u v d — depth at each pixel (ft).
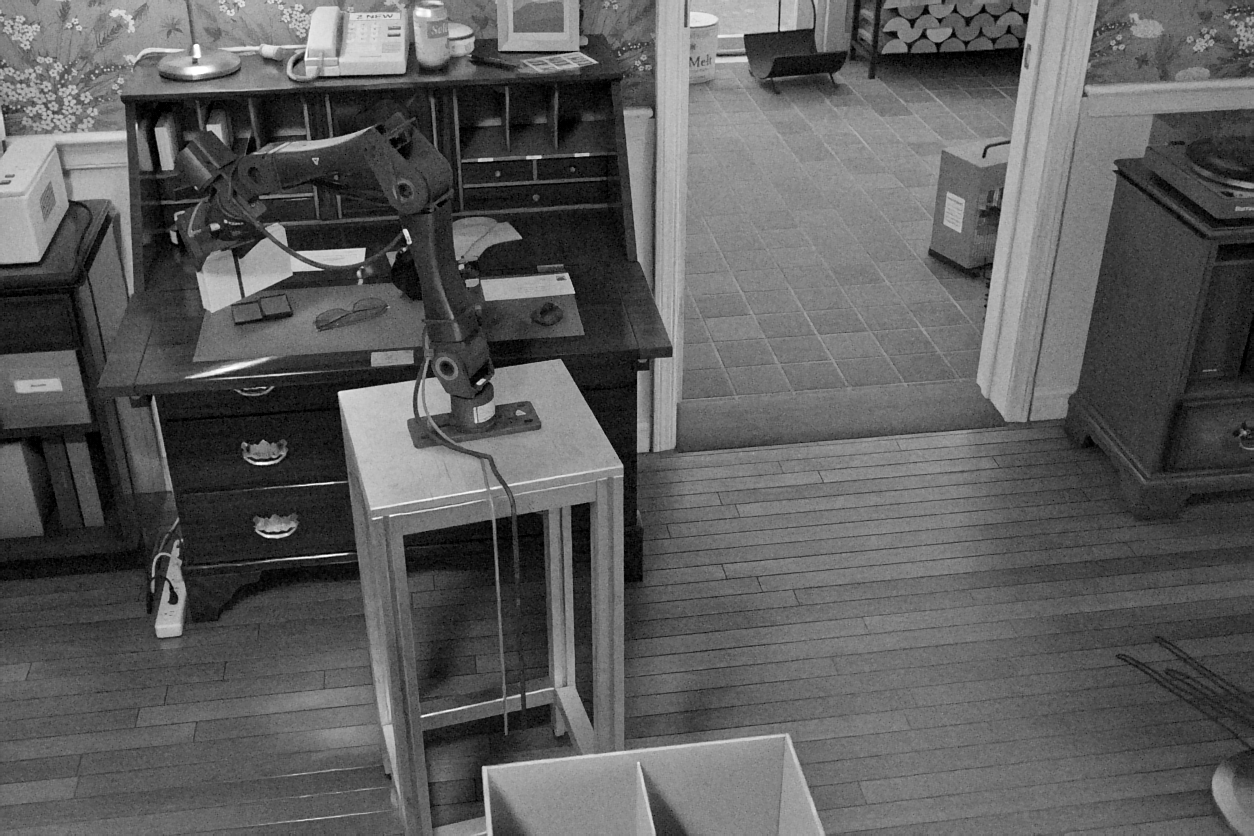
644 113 9.973
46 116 9.437
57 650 9.296
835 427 11.750
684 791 4.483
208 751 8.475
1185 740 8.556
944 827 7.946
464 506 6.280
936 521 10.606
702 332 13.369
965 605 9.713
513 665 9.163
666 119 10.063
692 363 12.821
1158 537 10.423
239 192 6.508
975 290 14.190
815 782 8.251
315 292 8.319
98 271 9.259
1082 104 10.556
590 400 9.154
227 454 8.945
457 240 8.925
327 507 9.259
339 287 8.380
